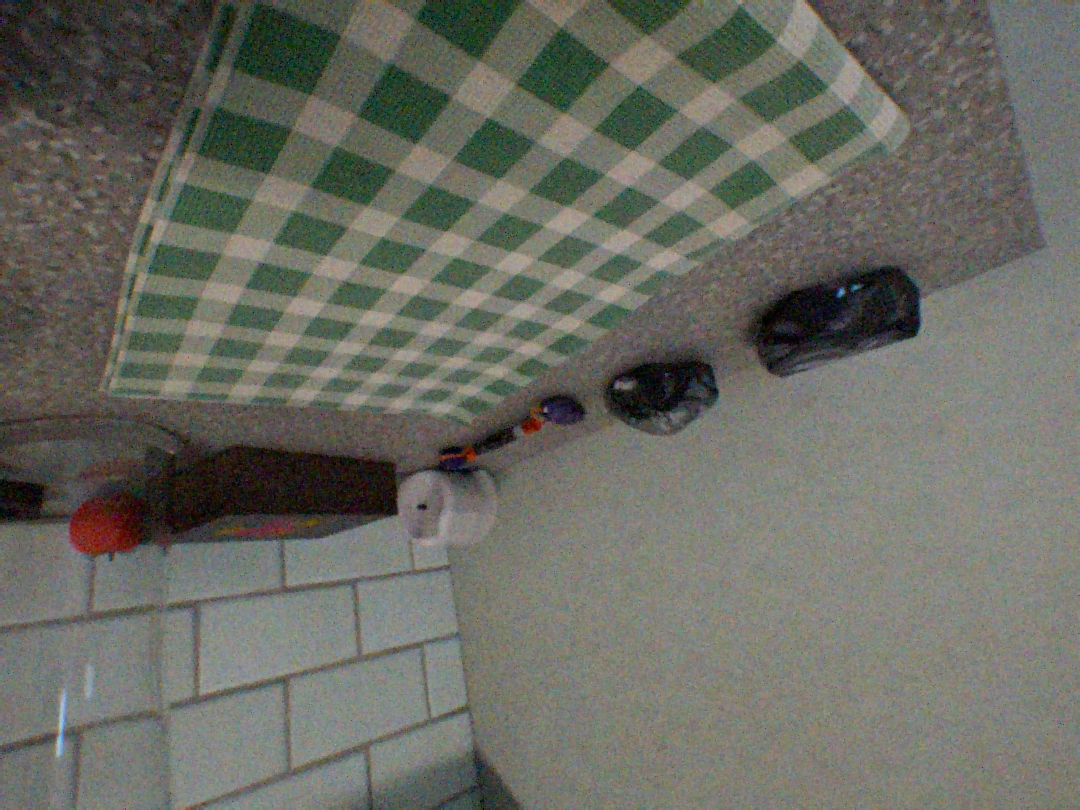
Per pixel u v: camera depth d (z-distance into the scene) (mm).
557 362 316
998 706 331
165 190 157
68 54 123
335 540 609
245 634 518
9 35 117
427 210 184
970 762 337
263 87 130
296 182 162
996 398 349
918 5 152
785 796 405
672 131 171
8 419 283
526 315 268
